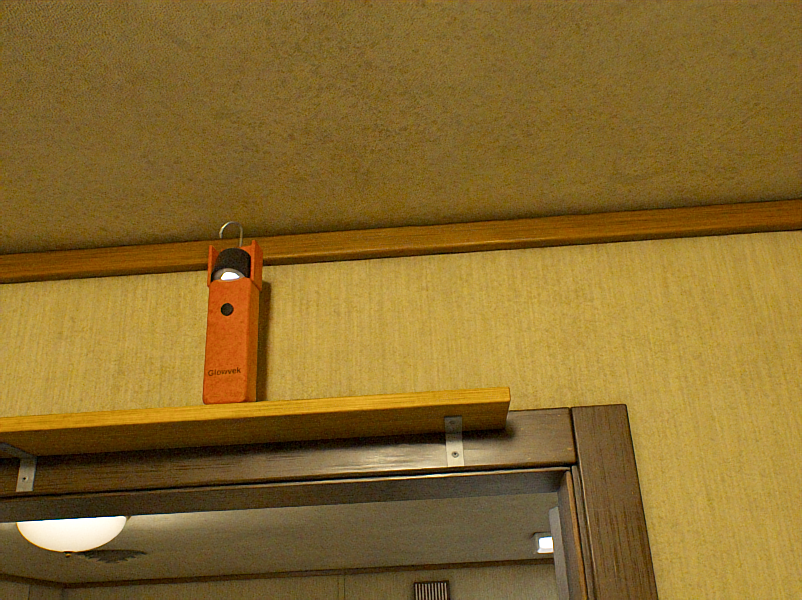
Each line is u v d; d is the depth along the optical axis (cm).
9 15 55.1
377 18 57.0
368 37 58.7
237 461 76.3
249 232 85.0
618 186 79.7
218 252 77.4
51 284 86.9
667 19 58.4
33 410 81.0
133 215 80.7
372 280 84.6
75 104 64.2
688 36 60.1
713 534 72.0
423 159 73.7
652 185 79.8
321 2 55.3
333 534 310.7
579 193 80.6
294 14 56.2
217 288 73.8
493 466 74.7
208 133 68.6
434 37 59.0
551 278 83.4
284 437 75.2
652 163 76.1
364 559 403.4
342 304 83.7
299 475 75.4
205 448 77.0
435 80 63.5
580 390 78.3
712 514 72.7
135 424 68.7
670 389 77.7
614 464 73.9
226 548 336.5
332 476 75.4
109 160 71.7
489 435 75.8
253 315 73.3
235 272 76.8
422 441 76.0
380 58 60.8
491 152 73.2
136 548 323.2
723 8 57.6
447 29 58.3
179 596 446.5
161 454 77.1
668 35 59.9
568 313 81.7
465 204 81.6
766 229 83.3
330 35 58.3
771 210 83.0
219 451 76.8
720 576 70.5
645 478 74.4
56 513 84.3
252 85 63.1
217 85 62.9
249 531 292.8
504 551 397.9
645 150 74.0
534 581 437.9
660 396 77.5
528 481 79.4
